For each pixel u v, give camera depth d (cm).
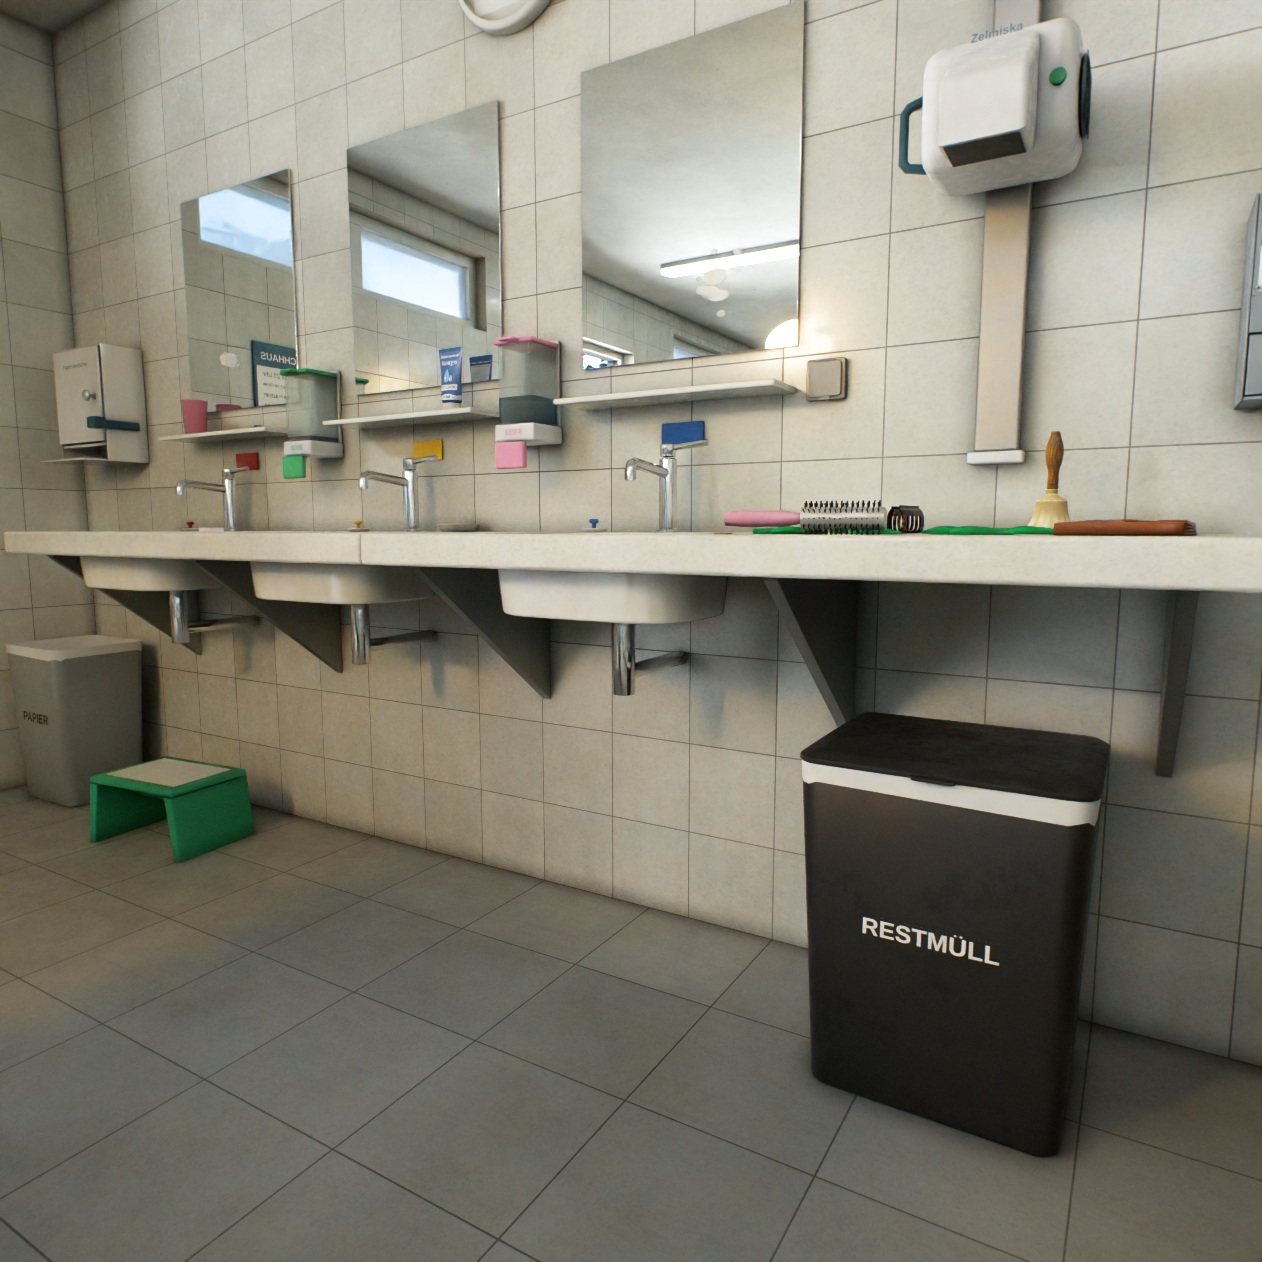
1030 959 115.9
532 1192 113.1
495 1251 103.9
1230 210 130.1
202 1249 104.3
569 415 195.3
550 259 193.6
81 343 295.3
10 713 287.4
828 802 127.6
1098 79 137.0
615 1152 120.4
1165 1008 145.5
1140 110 134.6
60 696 262.7
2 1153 120.3
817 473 167.0
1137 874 145.6
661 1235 106.3
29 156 282.4
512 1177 115.8
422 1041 146.4
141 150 267.0
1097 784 113.6
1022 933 115.9
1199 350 133.8
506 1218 108.9
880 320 158.0
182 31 251.1
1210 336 132.9
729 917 187.1
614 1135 123.7
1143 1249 104.1
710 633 182.5
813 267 163.4
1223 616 135.7
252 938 183.1
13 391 282.5
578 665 201.1
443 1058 141.7
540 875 213.6
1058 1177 115.7
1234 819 137.7
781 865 179.5
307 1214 109.6
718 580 152.7
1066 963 114.0
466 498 213.5
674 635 187.0
